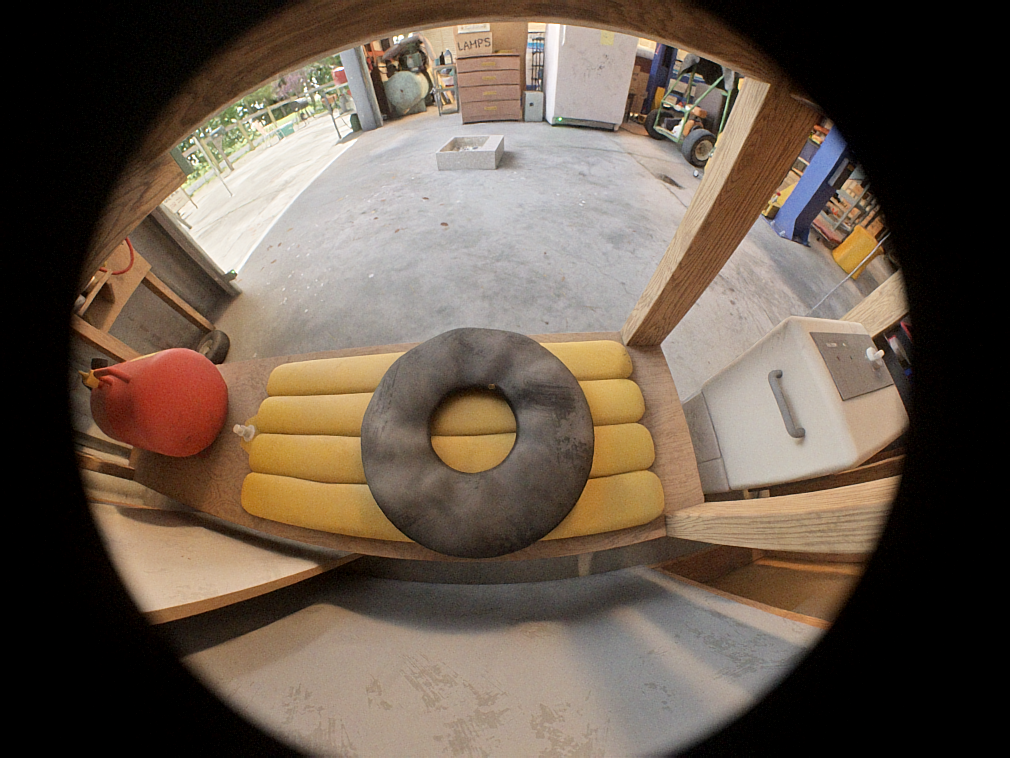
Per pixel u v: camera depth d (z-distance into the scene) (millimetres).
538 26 3897
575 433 360
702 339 829
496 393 413
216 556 241
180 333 903
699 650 156
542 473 338
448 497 332
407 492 330
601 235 1126
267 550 345
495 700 150
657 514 327
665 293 346
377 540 347
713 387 439
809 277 1028
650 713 98
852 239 942
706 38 71
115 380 236
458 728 112
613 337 496
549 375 401
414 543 346
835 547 80
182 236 710
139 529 194
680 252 283
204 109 87
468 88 1973
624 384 429
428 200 1368
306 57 89
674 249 294
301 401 447
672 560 502
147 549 157
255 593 199
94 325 353
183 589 127
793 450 244
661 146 2043
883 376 178
